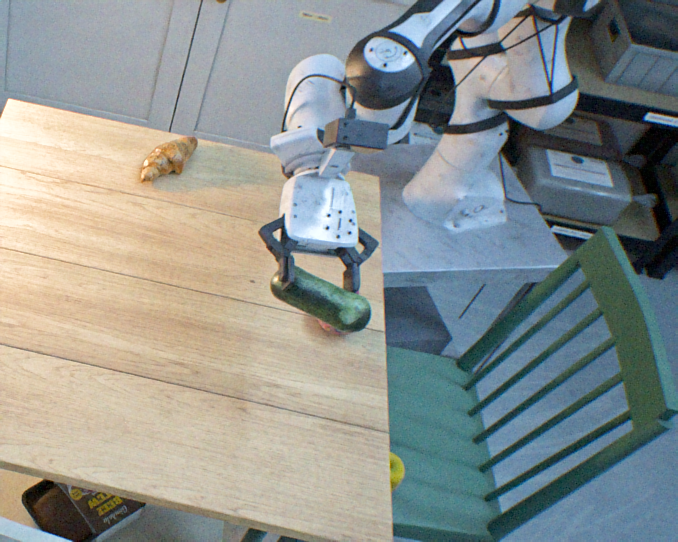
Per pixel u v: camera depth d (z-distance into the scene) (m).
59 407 1.289
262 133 2.610
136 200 1.583
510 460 2.193
